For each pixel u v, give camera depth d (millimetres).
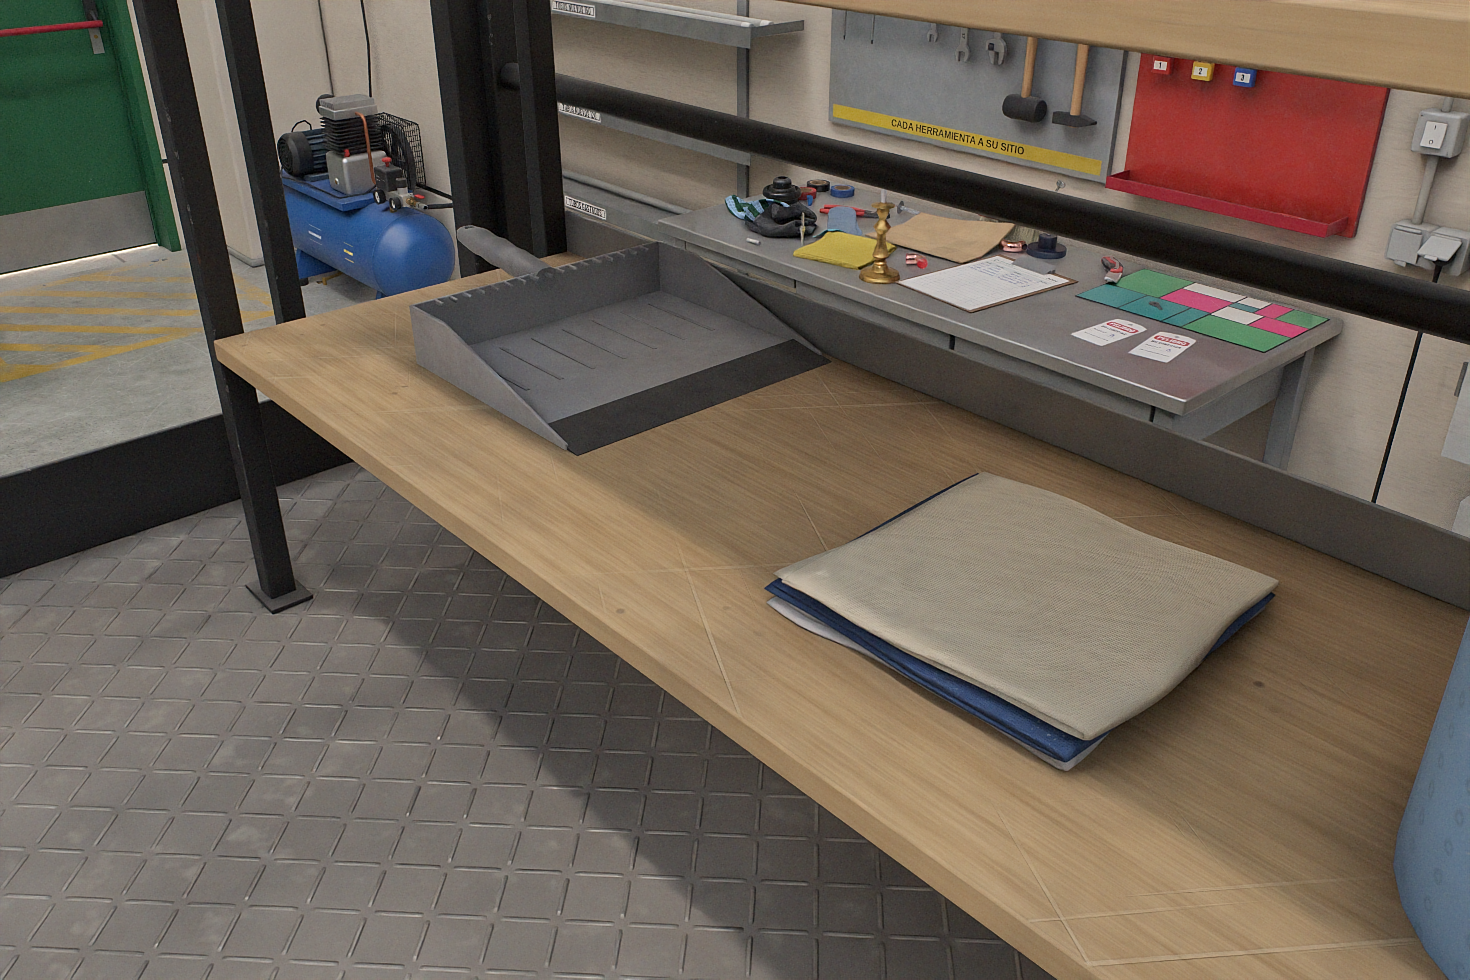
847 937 808
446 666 1065
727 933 811
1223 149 2536
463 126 1294
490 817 905
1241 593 649
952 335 2531
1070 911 490
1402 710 598
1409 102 2264
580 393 917
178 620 1127
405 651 1084
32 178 5434
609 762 957
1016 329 2429
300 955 797
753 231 2989
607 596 688
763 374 951
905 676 622
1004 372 860
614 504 779
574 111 3873
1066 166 2826
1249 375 2267
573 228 1206
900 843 531
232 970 787
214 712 1012
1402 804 542
